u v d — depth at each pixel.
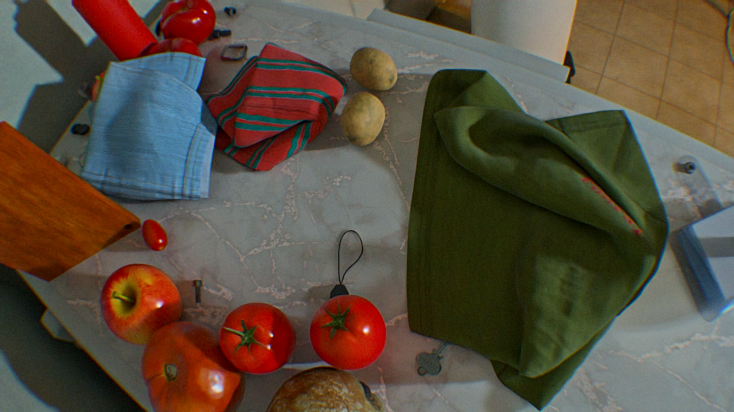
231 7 0.569
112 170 0.441
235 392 0.330
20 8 0.466
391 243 0.403
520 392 0.326
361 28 0.523
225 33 0.556
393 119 0.457
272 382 0.370
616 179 0.381
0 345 0.415
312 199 0.436
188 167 0.432
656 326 0.326
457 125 0.411
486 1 1.081
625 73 1.402
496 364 0.340
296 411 0.300
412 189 0.420
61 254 0.432
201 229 0.446
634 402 0.306
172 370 0.319
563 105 0.428
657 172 0.380
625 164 0.387
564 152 0.383
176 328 0.335
